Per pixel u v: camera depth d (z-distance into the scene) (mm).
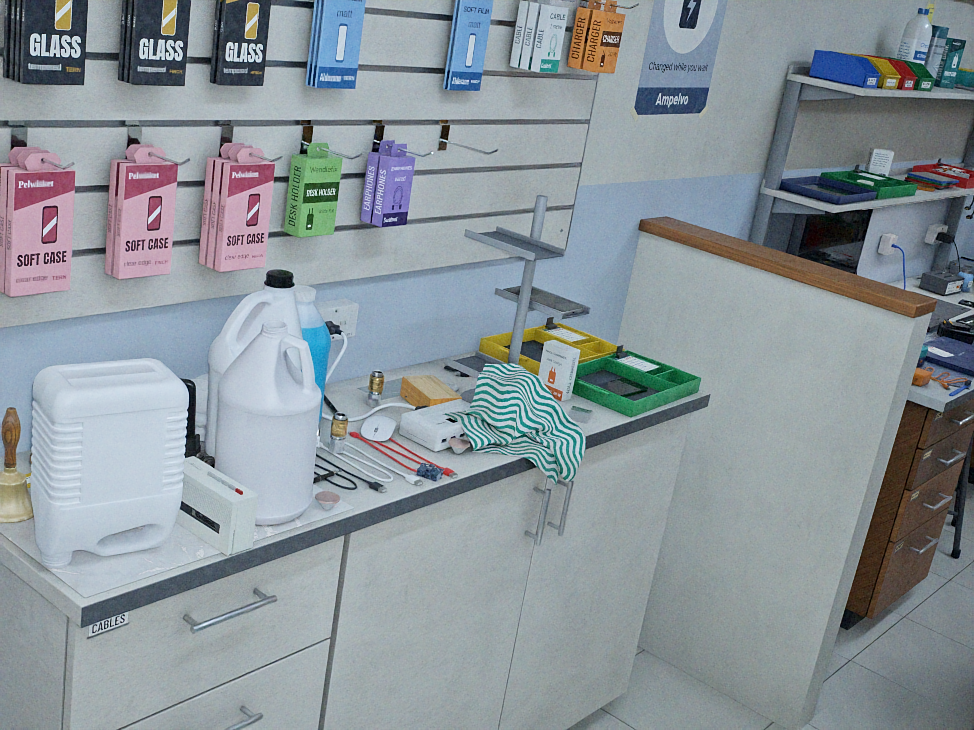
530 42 2448
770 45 3362
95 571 1640
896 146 4293
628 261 3171
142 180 1863
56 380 1547
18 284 1737
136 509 1625
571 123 2763
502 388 2300
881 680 3418
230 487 1744
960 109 4654
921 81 3685
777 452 3011
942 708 3331
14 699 1738
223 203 1979
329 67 2087
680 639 3285
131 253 1892
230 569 1744
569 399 2577
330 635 2027
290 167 2153
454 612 2298
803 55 3530
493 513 2286
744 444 3066
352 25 2095
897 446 3457
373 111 2262
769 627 3102
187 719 1826
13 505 1729
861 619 3730
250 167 1987
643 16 2854
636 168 3051
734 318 3029
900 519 3487
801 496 2987
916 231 4734
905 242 4682
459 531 2218
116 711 1708
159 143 1928
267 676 1937
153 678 1742
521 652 2551
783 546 3041
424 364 2638
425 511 2116
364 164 2291
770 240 3773
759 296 2976
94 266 1913
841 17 3633
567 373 2536
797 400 2954
